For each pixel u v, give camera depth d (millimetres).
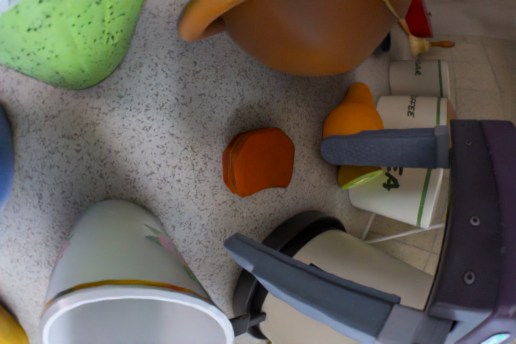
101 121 96
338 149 161
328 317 55
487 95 287
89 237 59
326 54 97
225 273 174
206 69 133
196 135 138
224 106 148
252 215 182
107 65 69
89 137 92
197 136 139
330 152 169
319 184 237
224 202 162
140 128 113
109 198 106
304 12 75
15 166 57
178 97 125
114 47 57
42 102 66
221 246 167
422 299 105
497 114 254
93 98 89
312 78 201
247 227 181
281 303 154
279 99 179
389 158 133
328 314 54
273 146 160
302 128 203
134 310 99
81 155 91
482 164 53
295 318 141
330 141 163
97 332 61
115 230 69
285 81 179
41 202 73
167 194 132
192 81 128
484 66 312
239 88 152
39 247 70
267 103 172
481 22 356
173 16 107
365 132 145
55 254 79
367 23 79
